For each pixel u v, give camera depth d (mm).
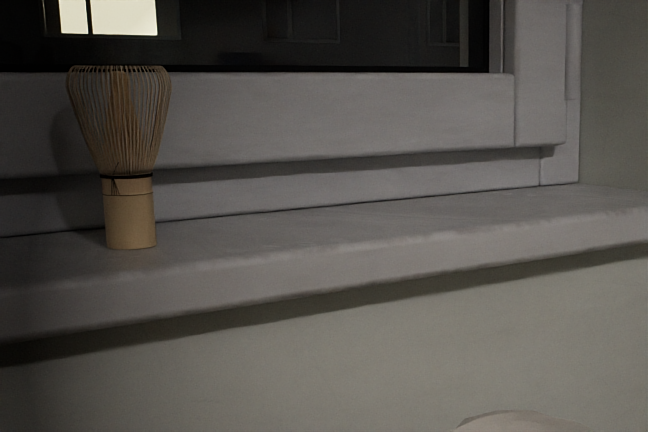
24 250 574
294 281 582
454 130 798
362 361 662
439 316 698
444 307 699
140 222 576
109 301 514
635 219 767
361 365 662
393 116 758
